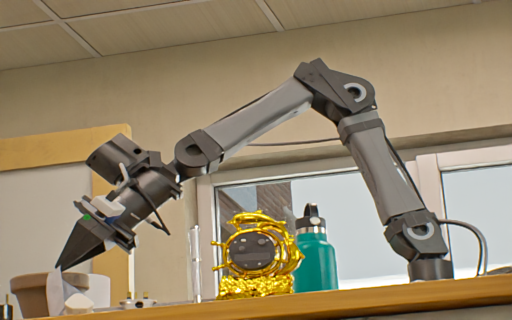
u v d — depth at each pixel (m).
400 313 1.801
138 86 4.618
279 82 4.480
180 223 4.371
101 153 1.992
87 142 4.060
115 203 1.911
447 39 4.379
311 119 4.394
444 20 4.409
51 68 4.742
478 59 4.322
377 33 4.455
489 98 4.259
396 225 1.972
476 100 4.268
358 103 2.044
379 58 4.417
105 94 4.640
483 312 1.753
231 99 4.502
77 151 4.057
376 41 4.444
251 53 4.552
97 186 3.991
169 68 4.614
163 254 4.343
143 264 4.348
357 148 2.036
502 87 4.262
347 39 4.476
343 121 2.046
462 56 4.341
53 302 1.948
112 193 1.901
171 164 2.054
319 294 1.790
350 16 4.464
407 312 1.797
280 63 4.507
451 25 4.395
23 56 4.680
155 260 4.342
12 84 4.758
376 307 1.764
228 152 2.027
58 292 1.942
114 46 4.627
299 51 4.506
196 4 4.334
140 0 4.290
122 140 2.010
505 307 1.748
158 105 4.567
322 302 1.784
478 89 4.281
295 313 1.789
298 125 4.398
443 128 4.259
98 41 4.582
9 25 4.434
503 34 4.333
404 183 2.006
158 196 1.976
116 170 1.984
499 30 4.343
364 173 2.037
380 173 2.010
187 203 4.430
